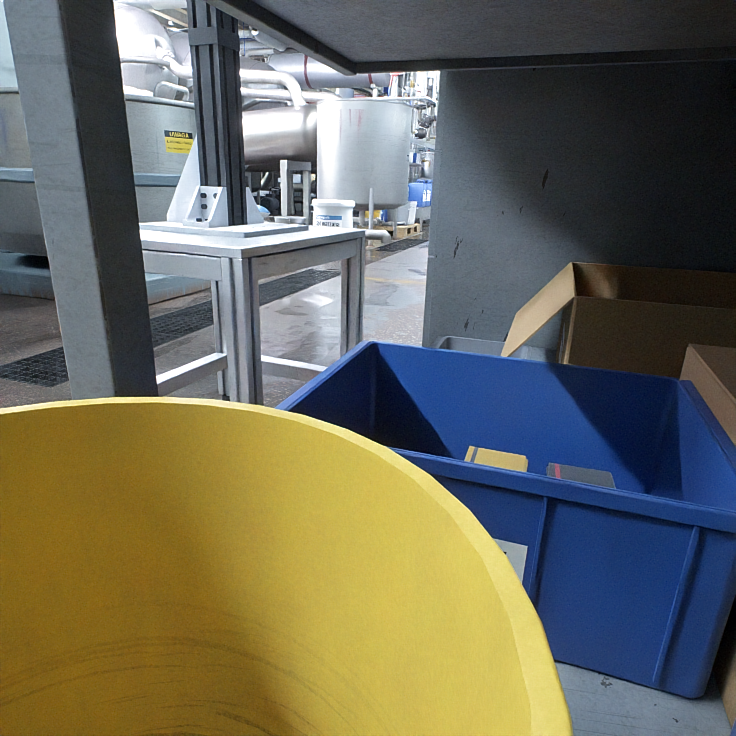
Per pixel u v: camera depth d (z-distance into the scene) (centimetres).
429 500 19.8
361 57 67.1
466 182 126.1
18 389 148.0
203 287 285.2
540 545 41.7
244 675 31.2
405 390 73.1
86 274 32.3
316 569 26.8
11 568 27.1
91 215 31.0
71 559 28.4
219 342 138.4
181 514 28.8
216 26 90.2
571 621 42.8
